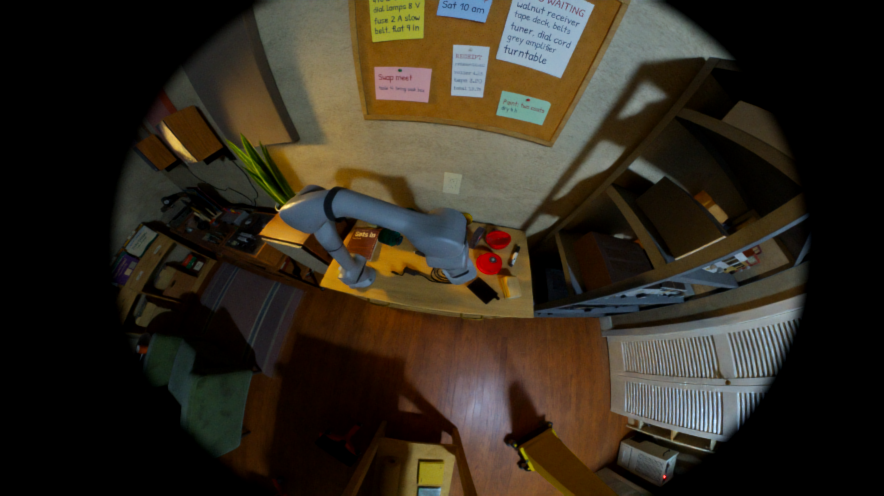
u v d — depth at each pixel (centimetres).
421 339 112.3
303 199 15.9
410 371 96.5
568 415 80.4
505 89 29.3
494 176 57.9
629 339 100.8
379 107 35.2
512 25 14.7
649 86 17.7
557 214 71.6
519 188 61.4
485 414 81.9
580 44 15.2
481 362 107.1
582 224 75.0
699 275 26.4
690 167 31.1
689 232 22.6
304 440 44.3
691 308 59.1
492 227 82.4
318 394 71.1
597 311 90.7
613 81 20.7
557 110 31.6
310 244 61.4
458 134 44.0
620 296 58.3
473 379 98.4
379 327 112.3
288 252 67.3
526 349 116.2
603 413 78.4
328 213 17.1
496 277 66.2
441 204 75.8
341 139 45.5
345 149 49.5
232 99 19.0
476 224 82.0
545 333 125.9
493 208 74.4
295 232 59.4
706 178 30.9
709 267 25.3
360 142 47.2
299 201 15.9
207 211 64.6
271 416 47.3
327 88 28.3
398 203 77.6
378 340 106.2
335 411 66.6
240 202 82.2
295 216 16.6
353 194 17.6
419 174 60.4
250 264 79.6
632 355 91.5
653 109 22.3
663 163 34.9
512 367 106.4
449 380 96.2
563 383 98.8
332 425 59.0
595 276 53.6
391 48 20.4
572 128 35.9
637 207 39.6
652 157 34.9
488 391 93.4
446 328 120.3
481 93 30.8
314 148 47.9
